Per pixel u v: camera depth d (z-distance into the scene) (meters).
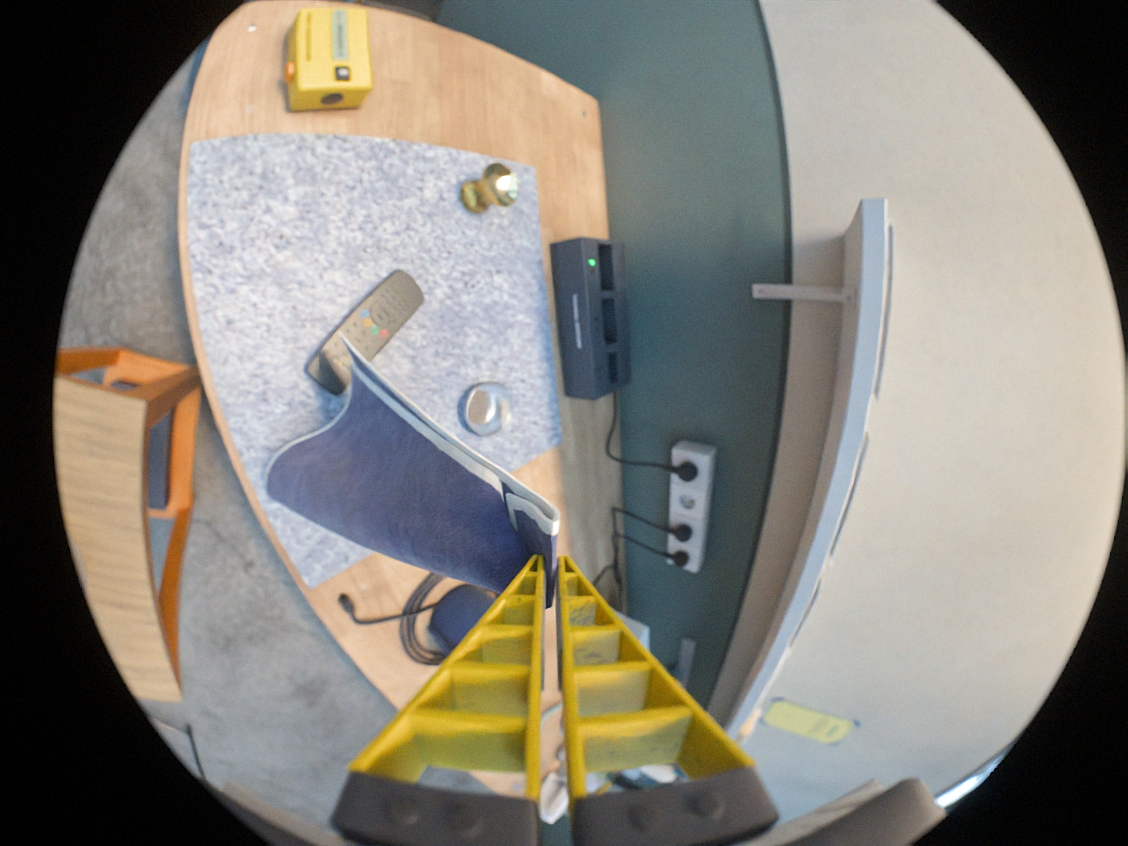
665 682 0.065
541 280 0.541
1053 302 0.223
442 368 0.424
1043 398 0.272
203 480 0.655
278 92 0.178
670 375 0.704
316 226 0.263
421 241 0.364
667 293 0.646
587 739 0.053
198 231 0.169
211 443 0.674
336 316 0.303
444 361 0.425
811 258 0.468
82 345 0.270
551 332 0.586
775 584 0.700
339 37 0.171
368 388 0.234
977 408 0.361
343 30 0.170
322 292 0.286
